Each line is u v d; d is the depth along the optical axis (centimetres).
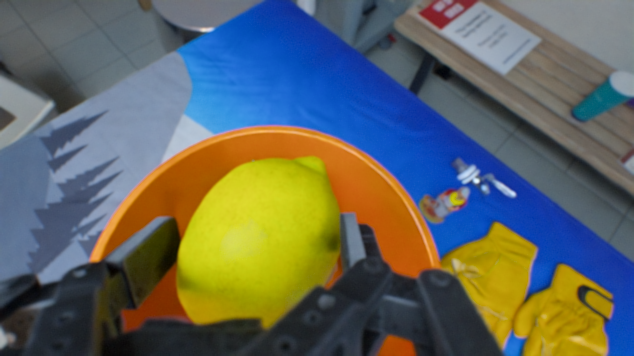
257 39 67.2
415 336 8.2
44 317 6.7
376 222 28.7
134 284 10.4
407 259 24.6
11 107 69.5
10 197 50.3
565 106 101.5
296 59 65.1
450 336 6.3
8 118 102.7
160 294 27.3
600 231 129.2
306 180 12.9
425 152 56.4
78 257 46.6
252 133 25.1
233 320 7.2
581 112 95.7
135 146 55.0
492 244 47.4
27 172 52.2
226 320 7.2
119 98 59.3
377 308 8.4
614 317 45.5
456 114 152.7
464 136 58.2
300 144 26.5
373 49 169.7
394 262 27.1
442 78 161.7
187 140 55.9
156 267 11.8
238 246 10.9
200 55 64.7
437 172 54.8
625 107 102.2
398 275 9.1
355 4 115.2
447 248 49.0
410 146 56.9
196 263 11.2
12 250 46.7
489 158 56.3
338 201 32.9
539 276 47.6
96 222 49.0
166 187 24.6
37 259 46.3
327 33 68.7
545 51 112.1
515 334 41.6
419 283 8.0
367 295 7.6
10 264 45.9
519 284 44.8
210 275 10.9
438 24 115.6
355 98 61.2
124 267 10.0
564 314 43.2
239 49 65.8
